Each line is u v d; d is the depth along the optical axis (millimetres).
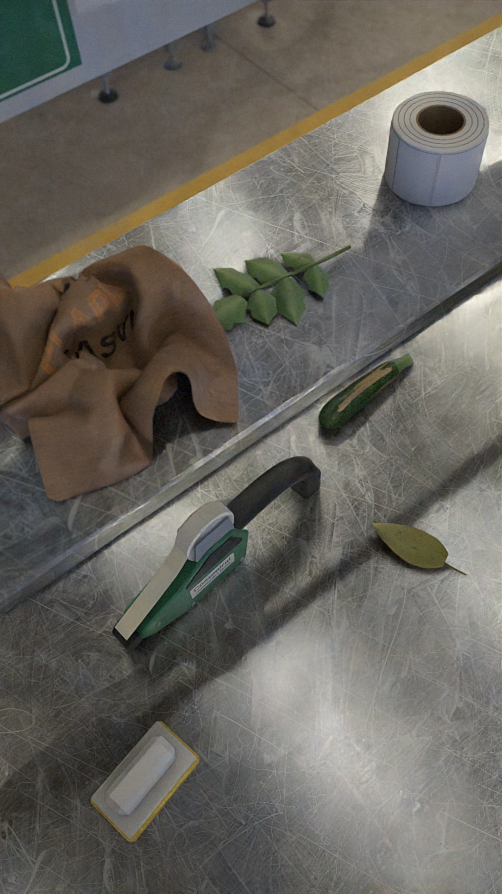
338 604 941
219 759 854
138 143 2737
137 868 802
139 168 2667
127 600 954
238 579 963
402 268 685
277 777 842
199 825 821
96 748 866
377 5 3125
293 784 838
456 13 3074
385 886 785
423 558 965
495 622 922
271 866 798
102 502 576
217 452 596
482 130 683
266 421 611
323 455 1051
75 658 919
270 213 728
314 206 731
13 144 2761
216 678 901
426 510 1002
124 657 918
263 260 688
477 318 1164
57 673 911
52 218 2555
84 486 572
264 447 1061
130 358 634
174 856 807
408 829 811
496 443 1050
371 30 3037
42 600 959
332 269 688
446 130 722
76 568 979
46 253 2472
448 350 1135
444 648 908
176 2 547
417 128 688
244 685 895
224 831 817
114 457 565
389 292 671
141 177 2643
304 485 980
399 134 686
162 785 821
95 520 568
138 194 2599
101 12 517
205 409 599
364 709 876
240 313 659
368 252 697
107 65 547
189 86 2896
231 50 3005
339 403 1049
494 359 1123
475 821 813
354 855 801
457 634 916
